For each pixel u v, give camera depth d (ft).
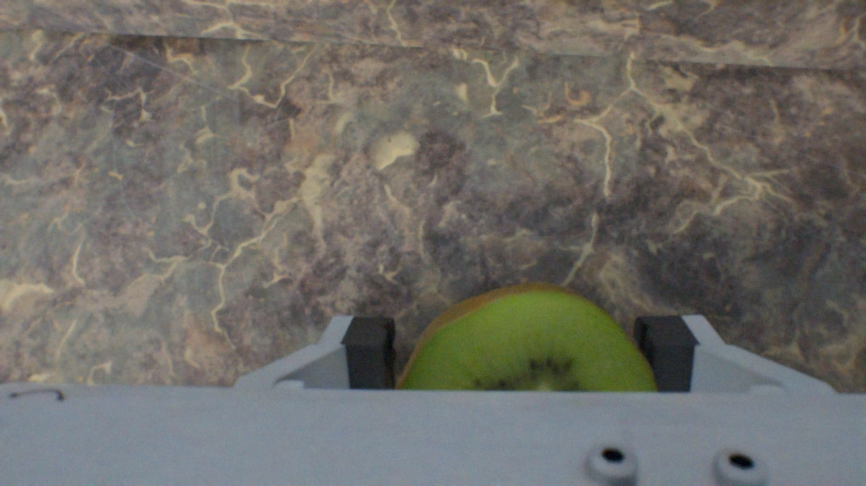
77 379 0.559
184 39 0.683
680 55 0.588
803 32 0.537
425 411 0.295
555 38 0.590
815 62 0.571
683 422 0.276
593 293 0.540
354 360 0.435
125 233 0.606
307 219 0.592
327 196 0.598
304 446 0.274
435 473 0.253
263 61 0.662
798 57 0.568
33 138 0.658
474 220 0.574
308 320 0.557
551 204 0.572
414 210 0.584
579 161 0.584
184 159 0.629
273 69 0.657
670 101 0.597
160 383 0.550
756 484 0.228
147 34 0.673
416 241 0.573
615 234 0.556
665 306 0.529
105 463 0.269
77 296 0.588
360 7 0.586
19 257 0.609
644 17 0.547
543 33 0.586
